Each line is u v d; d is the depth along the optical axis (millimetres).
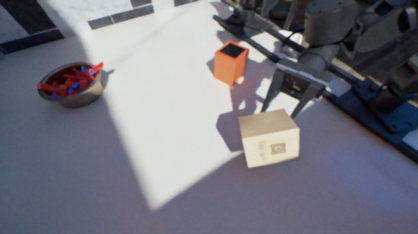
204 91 576
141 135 479
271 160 328
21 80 611
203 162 433
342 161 433
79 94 484
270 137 297
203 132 484
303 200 382
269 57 669
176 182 405
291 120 309
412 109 495
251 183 403
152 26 826
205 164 430
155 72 633
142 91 577
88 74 552
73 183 405
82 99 514
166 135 479
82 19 758
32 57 688
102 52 706
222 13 901
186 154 446
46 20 696
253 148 313
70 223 358
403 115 470
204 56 687
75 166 429
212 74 625
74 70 556
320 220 359
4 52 694
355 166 426
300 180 407
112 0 770
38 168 426
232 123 501
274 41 747
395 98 439
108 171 421
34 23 683
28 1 634
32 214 368
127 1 804
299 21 2410
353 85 538
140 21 855
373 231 348
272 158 325
